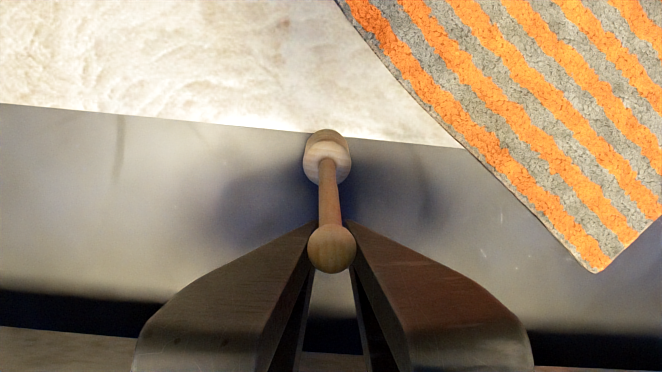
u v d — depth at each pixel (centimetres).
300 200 21.7
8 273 21.5
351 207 21.9
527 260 22.8
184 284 22.0
